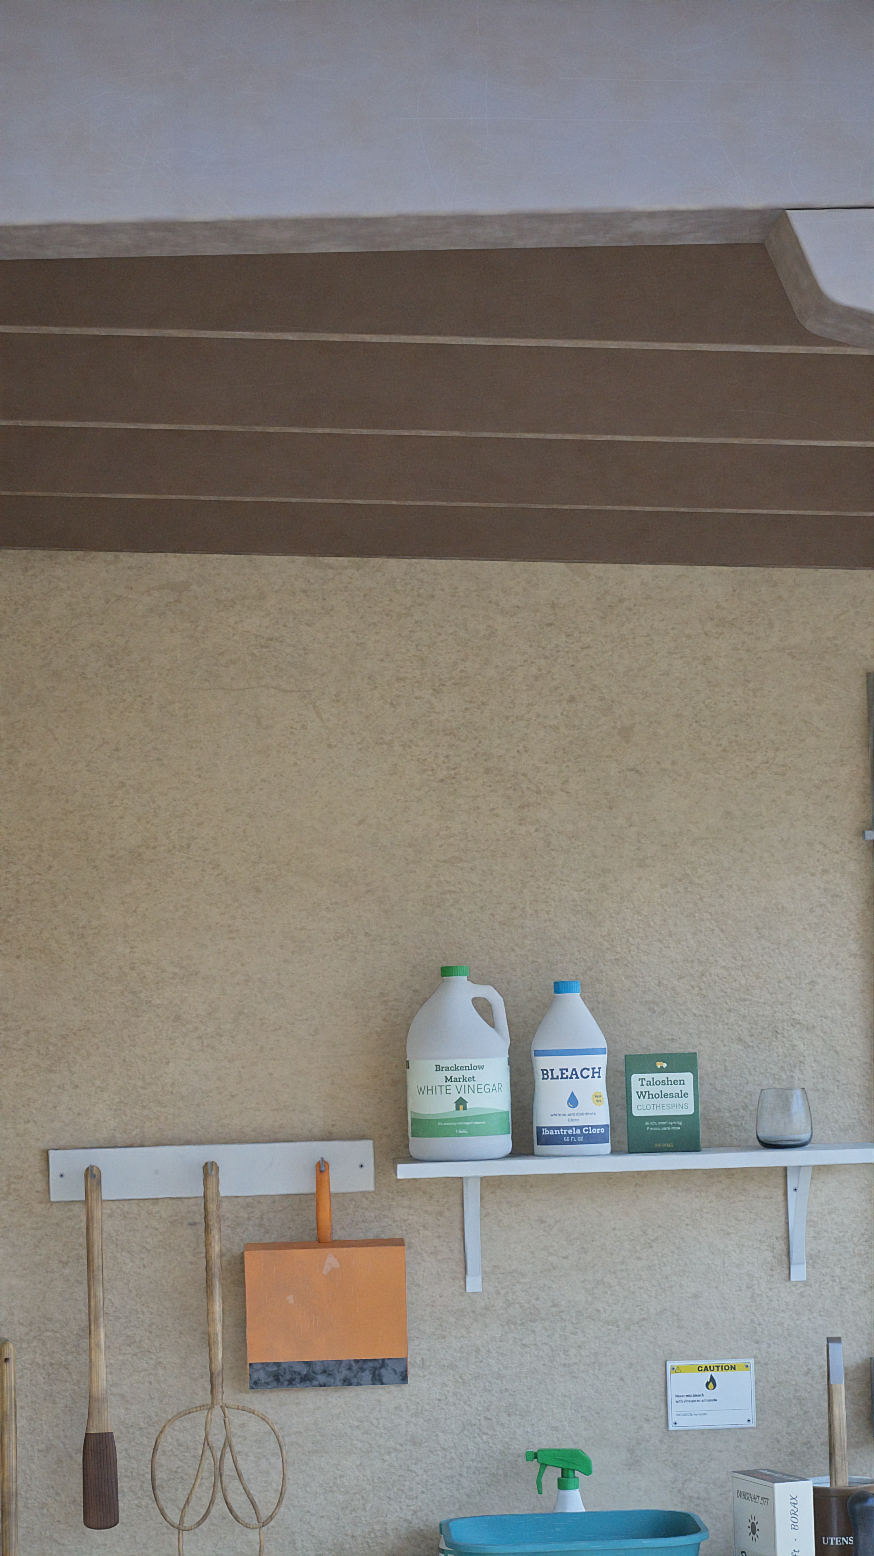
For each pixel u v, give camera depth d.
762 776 5.558
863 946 5.547
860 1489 5.351
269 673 5.539
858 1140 5.528
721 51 1.882
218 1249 5.410
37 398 4.267
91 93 1.867
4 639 5.527
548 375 4.292
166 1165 5.465
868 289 1.877
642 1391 5.491
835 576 5.582
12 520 5.480
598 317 3.681
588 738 5.552
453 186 1.871
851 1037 5.538
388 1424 5.473
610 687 5.558
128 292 3.665
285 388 4.279
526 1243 5.498
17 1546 5.378
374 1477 5.467
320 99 1.872
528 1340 5.489
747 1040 5.531
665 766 5.553
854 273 1.878
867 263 1.878
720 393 4.299
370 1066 5.507
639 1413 5.488
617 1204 5.508
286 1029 5.505
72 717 5.523
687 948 5.537
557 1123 5.365
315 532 5.496
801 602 5.578
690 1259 5.506
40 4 1.869
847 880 5.553
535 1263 5.497
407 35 1.876
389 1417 5.474
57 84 1.867
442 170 1.872
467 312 3.677
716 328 3.685
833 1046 5.536
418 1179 5.498
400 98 1.873
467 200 1.871
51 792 5.515
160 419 4.271
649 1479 5.483
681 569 5.574
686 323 3.685
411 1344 5.482
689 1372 5.491
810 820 5.557
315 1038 5.506
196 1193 5.464
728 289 3.688
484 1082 5.339
